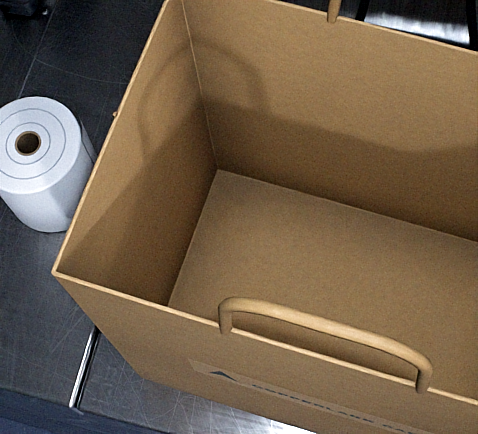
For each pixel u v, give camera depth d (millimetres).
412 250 673
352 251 676
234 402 615
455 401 395
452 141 542
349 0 714
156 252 596
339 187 663
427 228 678
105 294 423
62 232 698
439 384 636
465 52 451
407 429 498
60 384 656
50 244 695
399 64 483
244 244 683
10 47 756
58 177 626
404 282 665
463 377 637
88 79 745
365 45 477
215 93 587
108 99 737
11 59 752
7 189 625
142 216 540
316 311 661
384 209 673
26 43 757
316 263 674
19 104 649
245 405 612
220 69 555
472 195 601
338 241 679
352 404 481
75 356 663
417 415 453
